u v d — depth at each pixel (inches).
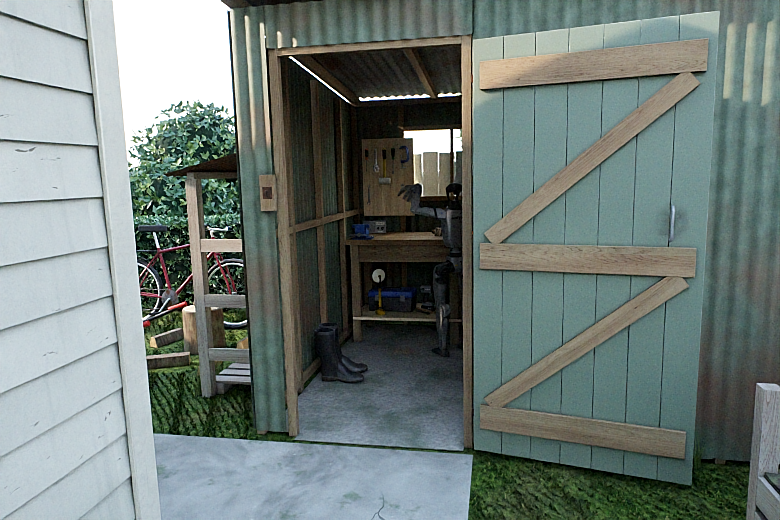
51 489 59.33
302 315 151.51
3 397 53.51
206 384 142.30
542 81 94.17
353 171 201.69
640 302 93.41
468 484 99.92
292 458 110.75
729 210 97.62
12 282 54.35
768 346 99.40
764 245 97.42
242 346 179.65
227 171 153.76
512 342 103.59
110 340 67.76
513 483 100.17
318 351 150.56
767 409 71.38
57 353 59.67
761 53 93.25
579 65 91.63
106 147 65.85
